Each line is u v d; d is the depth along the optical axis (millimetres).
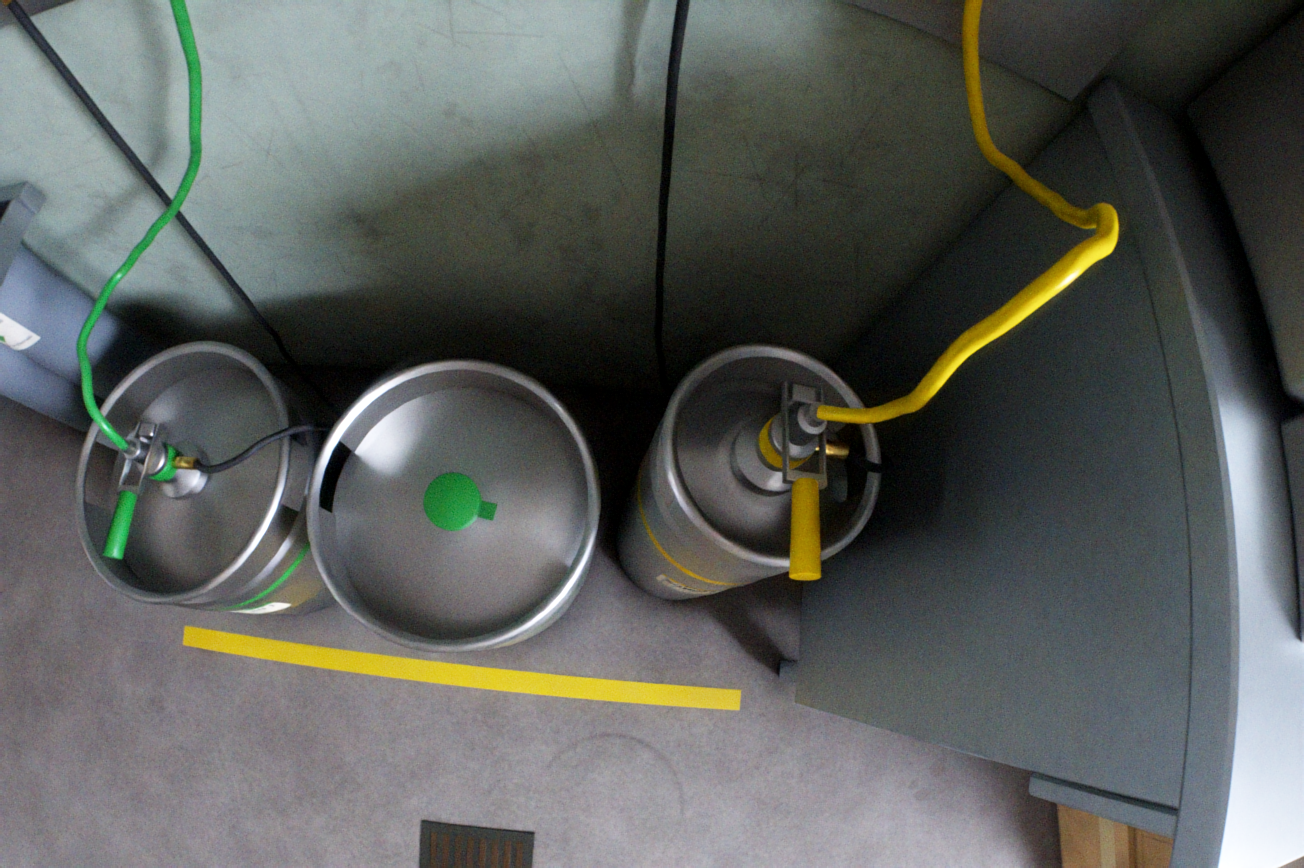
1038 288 212
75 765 856
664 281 714
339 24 324
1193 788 236
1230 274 264
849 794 1060
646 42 358
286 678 950
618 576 1050
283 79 371
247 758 921
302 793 929
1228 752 218
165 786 887
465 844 957
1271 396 255
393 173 518
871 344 741
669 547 633
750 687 1058
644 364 966
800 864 1033
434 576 676
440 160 502
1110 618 330
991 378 481
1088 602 353
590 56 375
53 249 545
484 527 682
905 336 648
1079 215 243
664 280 712
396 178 526
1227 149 240
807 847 1038
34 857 809
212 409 659
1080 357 365
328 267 692
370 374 1031
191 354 626
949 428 552
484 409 714
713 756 1035
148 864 860
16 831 807
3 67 248
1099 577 344
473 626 686
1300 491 236
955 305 539
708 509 563
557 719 1008
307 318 834
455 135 468
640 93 414
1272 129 199
